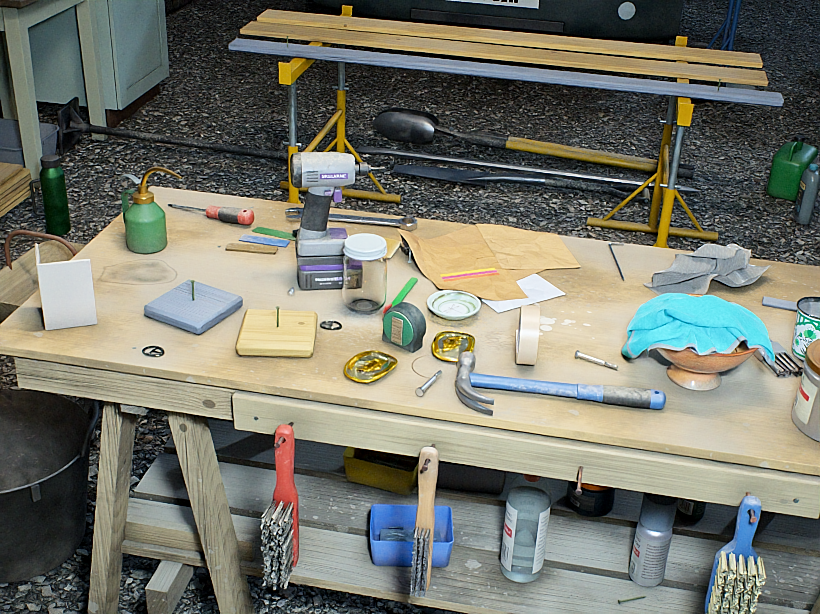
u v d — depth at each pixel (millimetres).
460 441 1680
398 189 4490
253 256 2111
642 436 1637
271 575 1741
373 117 5268
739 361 1689
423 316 1810
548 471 1675
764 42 6829
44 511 2338
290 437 1680
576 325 1927
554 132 5182
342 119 4228
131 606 2373
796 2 7860
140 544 2121
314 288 1996
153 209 2078
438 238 2211
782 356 1835
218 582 2038
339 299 1974
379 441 1711
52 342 1801
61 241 3399
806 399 1645
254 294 1976
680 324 1698
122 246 2125
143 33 5032
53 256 3691
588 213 4346
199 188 4408
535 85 5823
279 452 1691
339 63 4126
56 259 3695
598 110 5509
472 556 2132
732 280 2072
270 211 2301
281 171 4590
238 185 4457
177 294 1914
